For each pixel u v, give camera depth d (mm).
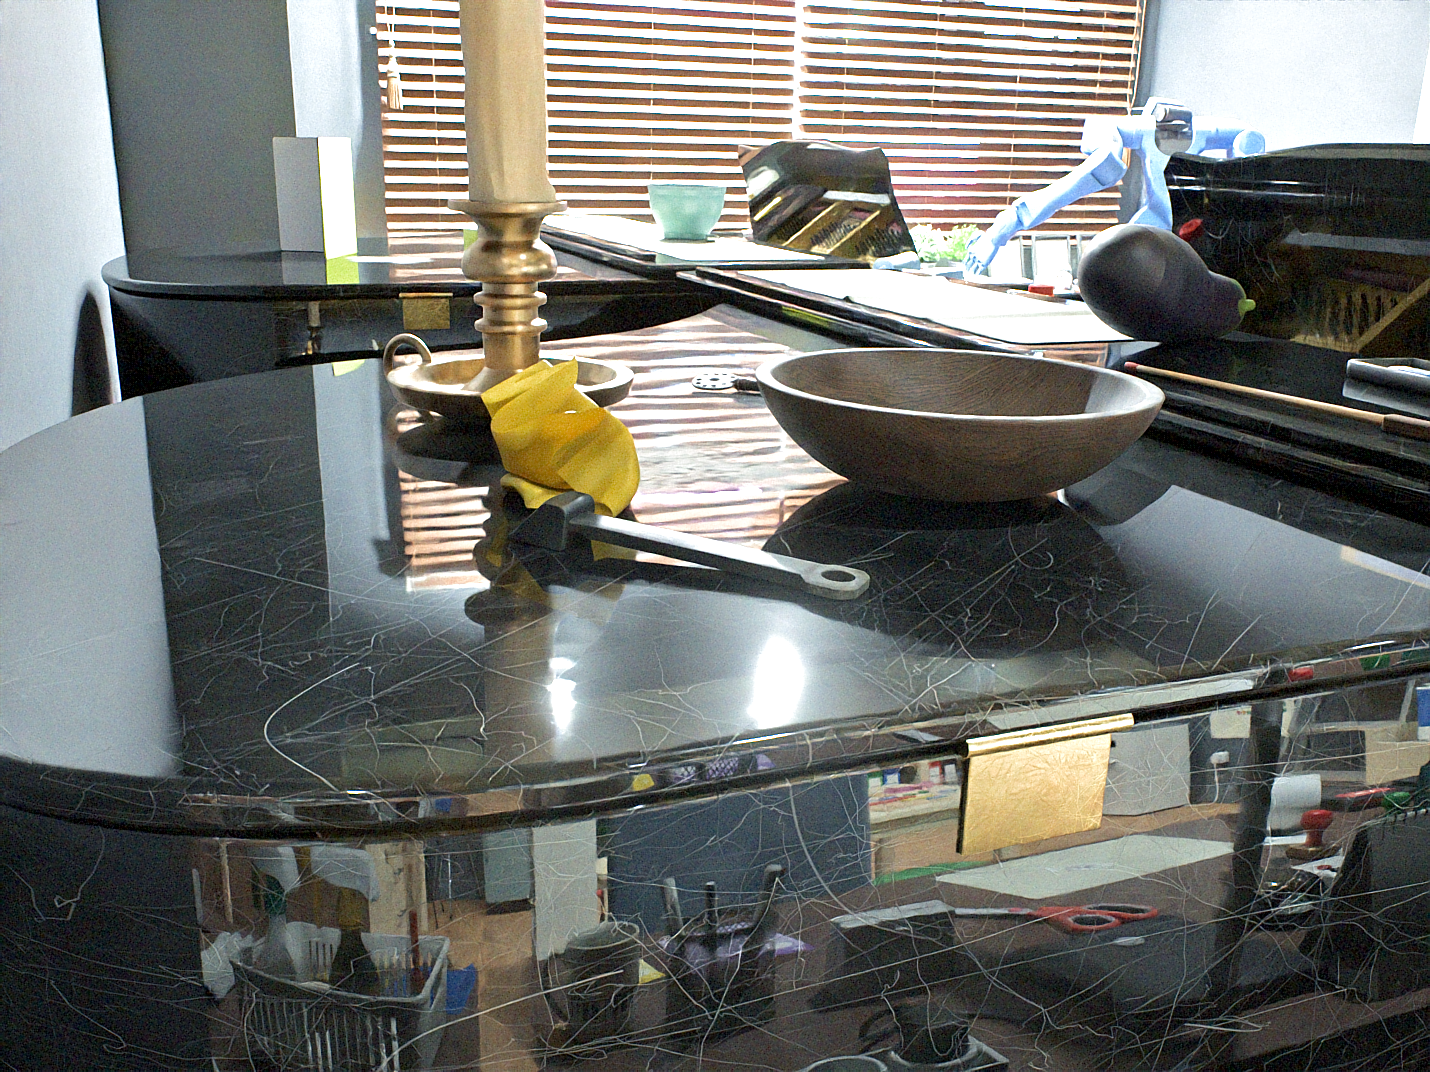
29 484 782
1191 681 541
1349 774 606
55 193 1793
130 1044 469
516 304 961
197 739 457
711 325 1550
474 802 436
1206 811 577
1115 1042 600
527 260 947
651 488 805
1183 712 556
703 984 500
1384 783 617
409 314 1959
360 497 770
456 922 457
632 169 4151
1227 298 1307
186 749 449
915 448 707
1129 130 4034
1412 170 1435
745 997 510
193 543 676
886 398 903
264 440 910
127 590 604
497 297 961
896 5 4323
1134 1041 604
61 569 631
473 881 453
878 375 910
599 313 2070
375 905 449
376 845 442
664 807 470
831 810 500
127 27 3054
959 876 534
